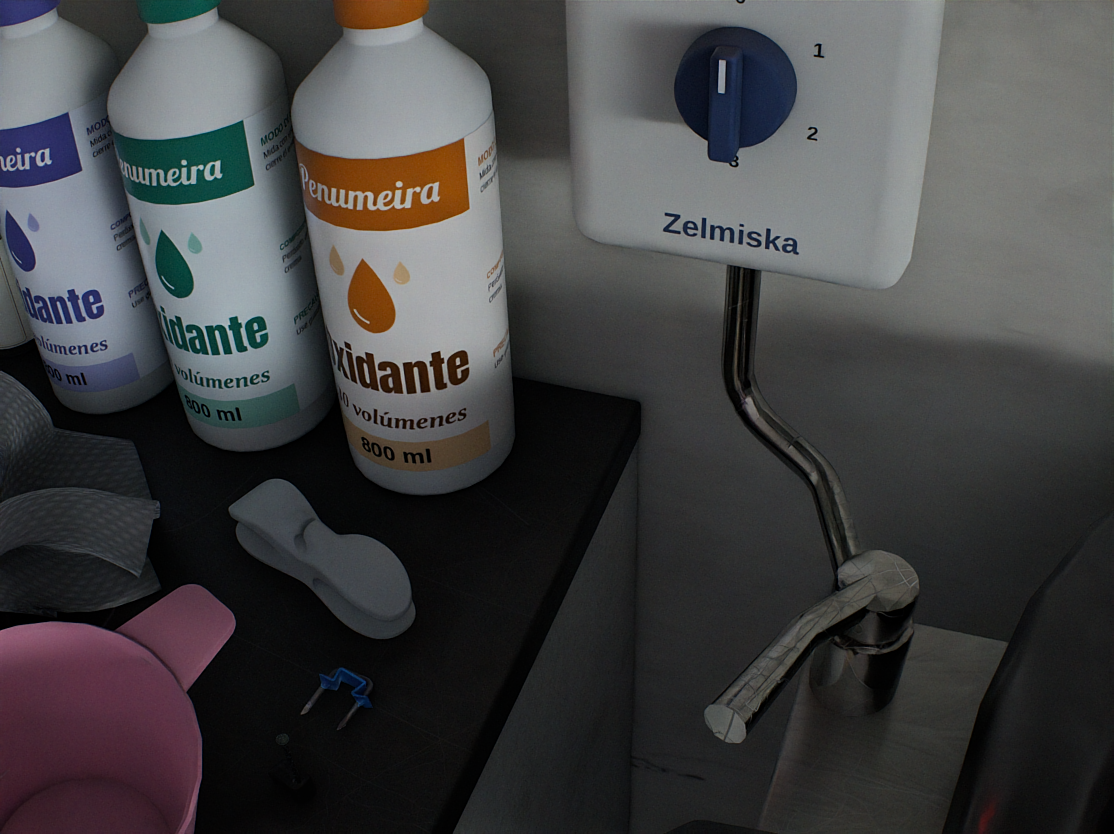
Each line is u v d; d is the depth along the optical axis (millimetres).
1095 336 460
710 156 361
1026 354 479
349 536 462
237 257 467
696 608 657
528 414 552
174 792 367
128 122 426
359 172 404
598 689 607
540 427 545
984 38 399
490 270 457
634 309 539
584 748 605
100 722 383
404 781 397
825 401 534
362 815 386
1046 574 552
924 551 571
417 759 405
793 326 514
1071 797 296
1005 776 305
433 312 446
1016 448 512
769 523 596
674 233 416
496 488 514
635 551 626
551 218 522
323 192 418
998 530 546
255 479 522
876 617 363
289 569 473
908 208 381
